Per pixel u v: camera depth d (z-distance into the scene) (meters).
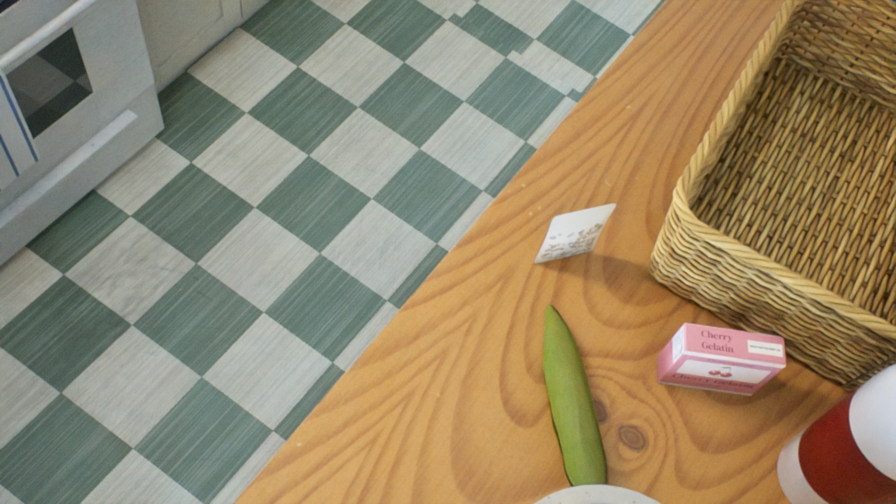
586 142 0.959
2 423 2.352
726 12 1.068
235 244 2.657
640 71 1.012
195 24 2.715
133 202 2.678
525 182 0.927
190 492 2.329
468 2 3.190
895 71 0.988
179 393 2.439
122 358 2.463
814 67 1.029
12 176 2.180
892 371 0.679
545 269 0.884
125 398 2.416
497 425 0.807
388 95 2.967
